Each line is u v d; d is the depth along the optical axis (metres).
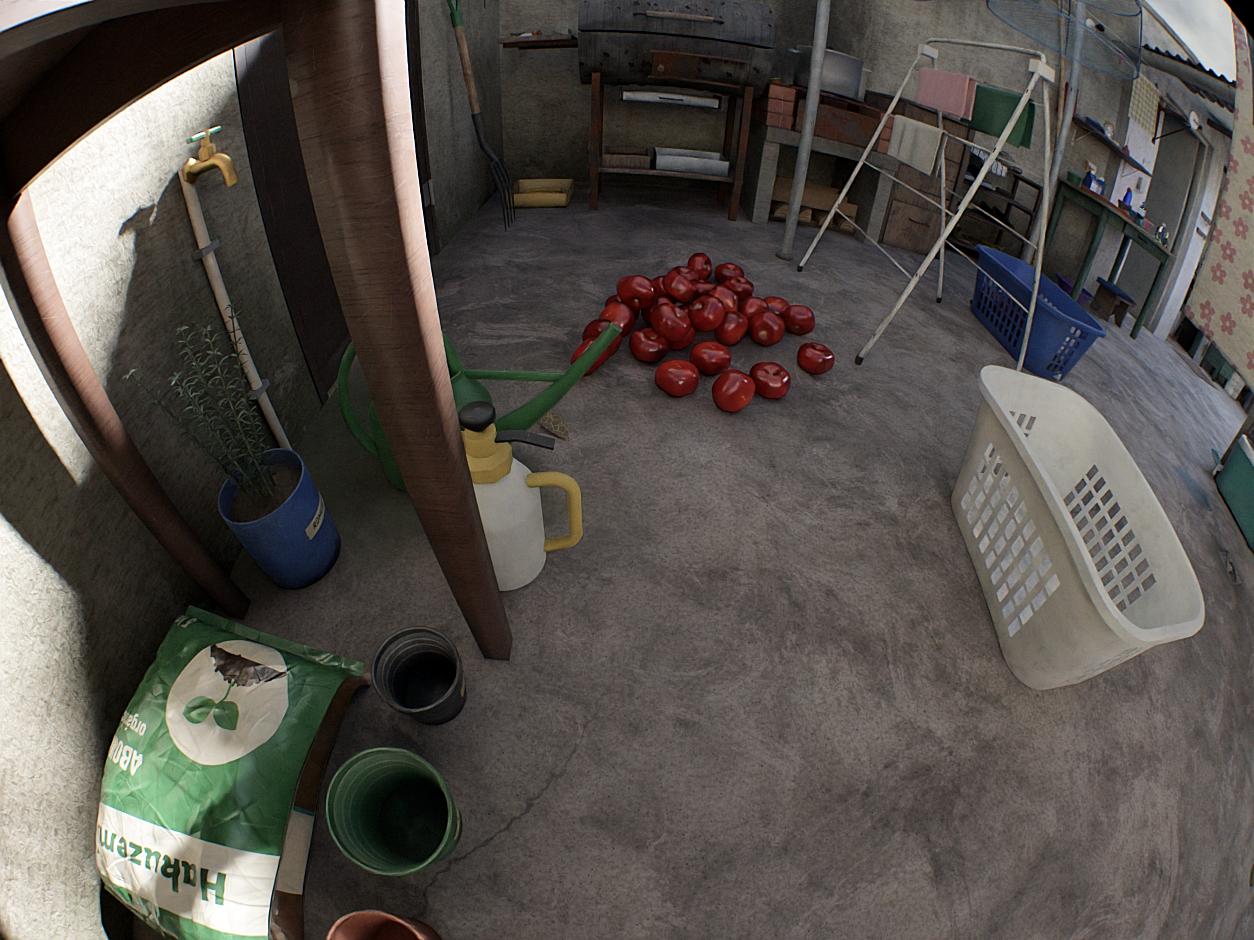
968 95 0.752
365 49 0.149
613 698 0.617
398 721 0.579
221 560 0.685
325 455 0.902
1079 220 1.877
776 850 0.478
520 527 0.625
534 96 1.964
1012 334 1.299
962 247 2.269
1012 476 0.628
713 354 1.046
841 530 0.807
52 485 0.332
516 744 0.571
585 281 1.410
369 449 0.815
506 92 1.942
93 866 0.266
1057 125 1.387
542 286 1.383
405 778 0.509
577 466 0.891
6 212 0.145
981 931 0.346
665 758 0.564
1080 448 0.717
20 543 0.279
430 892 0.436
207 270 0.557
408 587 0.716
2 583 0.246
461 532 0.430
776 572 0.750
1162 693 0.513
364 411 0.992
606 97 1.965
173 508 0.496
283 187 0.719
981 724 0.559
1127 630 0.359
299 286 0.841
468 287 1.386
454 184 1.613
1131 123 1.149
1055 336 1.121
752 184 1.878
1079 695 0.559
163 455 0.538
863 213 1.881
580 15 1.251
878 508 0.842
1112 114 1.193
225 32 0.130
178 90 0.352
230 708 0.393
